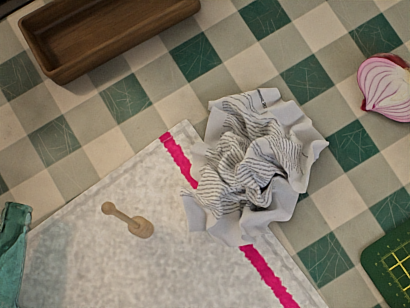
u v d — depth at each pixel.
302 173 0.633
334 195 0.643
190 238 0.638
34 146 0.661
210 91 0.666
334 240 0.636
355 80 0.664
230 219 0.633
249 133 0.639
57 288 0.632
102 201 0.646
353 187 0.644
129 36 0.651
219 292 0.627
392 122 0.655
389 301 0.620
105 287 0.631
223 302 0.625
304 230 0.638
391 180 0.644
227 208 0.638
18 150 0.661
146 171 0.651
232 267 0.632
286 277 0.629
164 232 0.639
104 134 0.661
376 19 0.675
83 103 0.668
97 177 0.654
